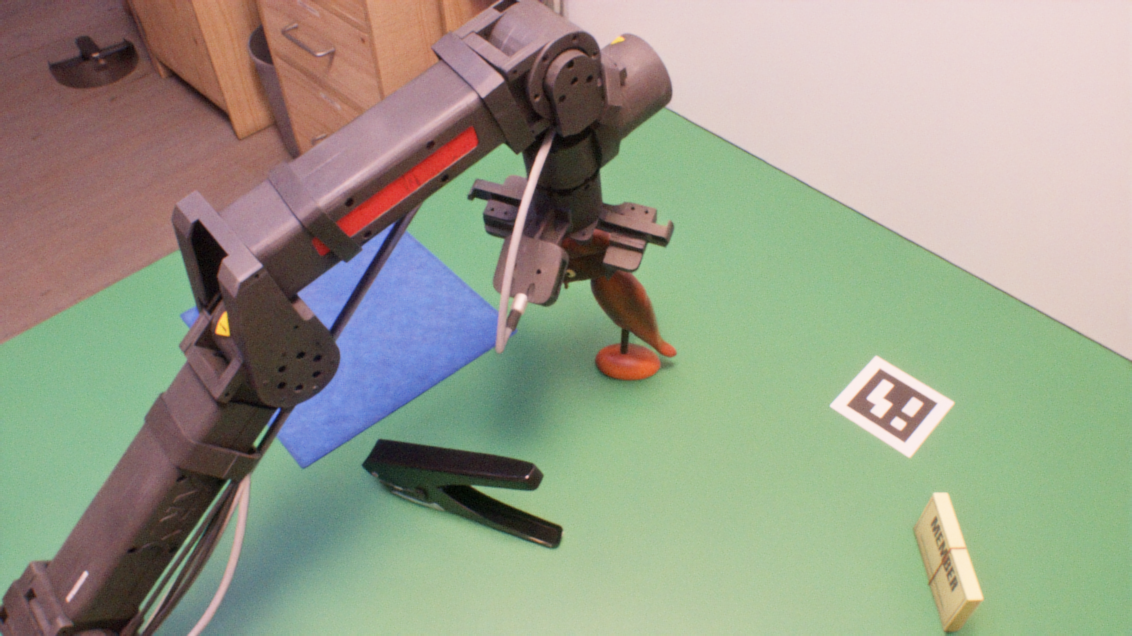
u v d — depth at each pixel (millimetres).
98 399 886
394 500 813
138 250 2141
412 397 888
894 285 998
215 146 2412
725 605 748
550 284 657
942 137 943
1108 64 786
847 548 783
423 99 545
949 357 929
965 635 732
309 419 869
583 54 561
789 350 934
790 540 788
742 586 759
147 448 571
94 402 884
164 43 2434
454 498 811
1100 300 915
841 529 796
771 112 1092
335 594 752
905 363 923
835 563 774
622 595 753
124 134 2445
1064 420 876
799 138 1083
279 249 507
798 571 769
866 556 778
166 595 618
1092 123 824
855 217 1074
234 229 510
